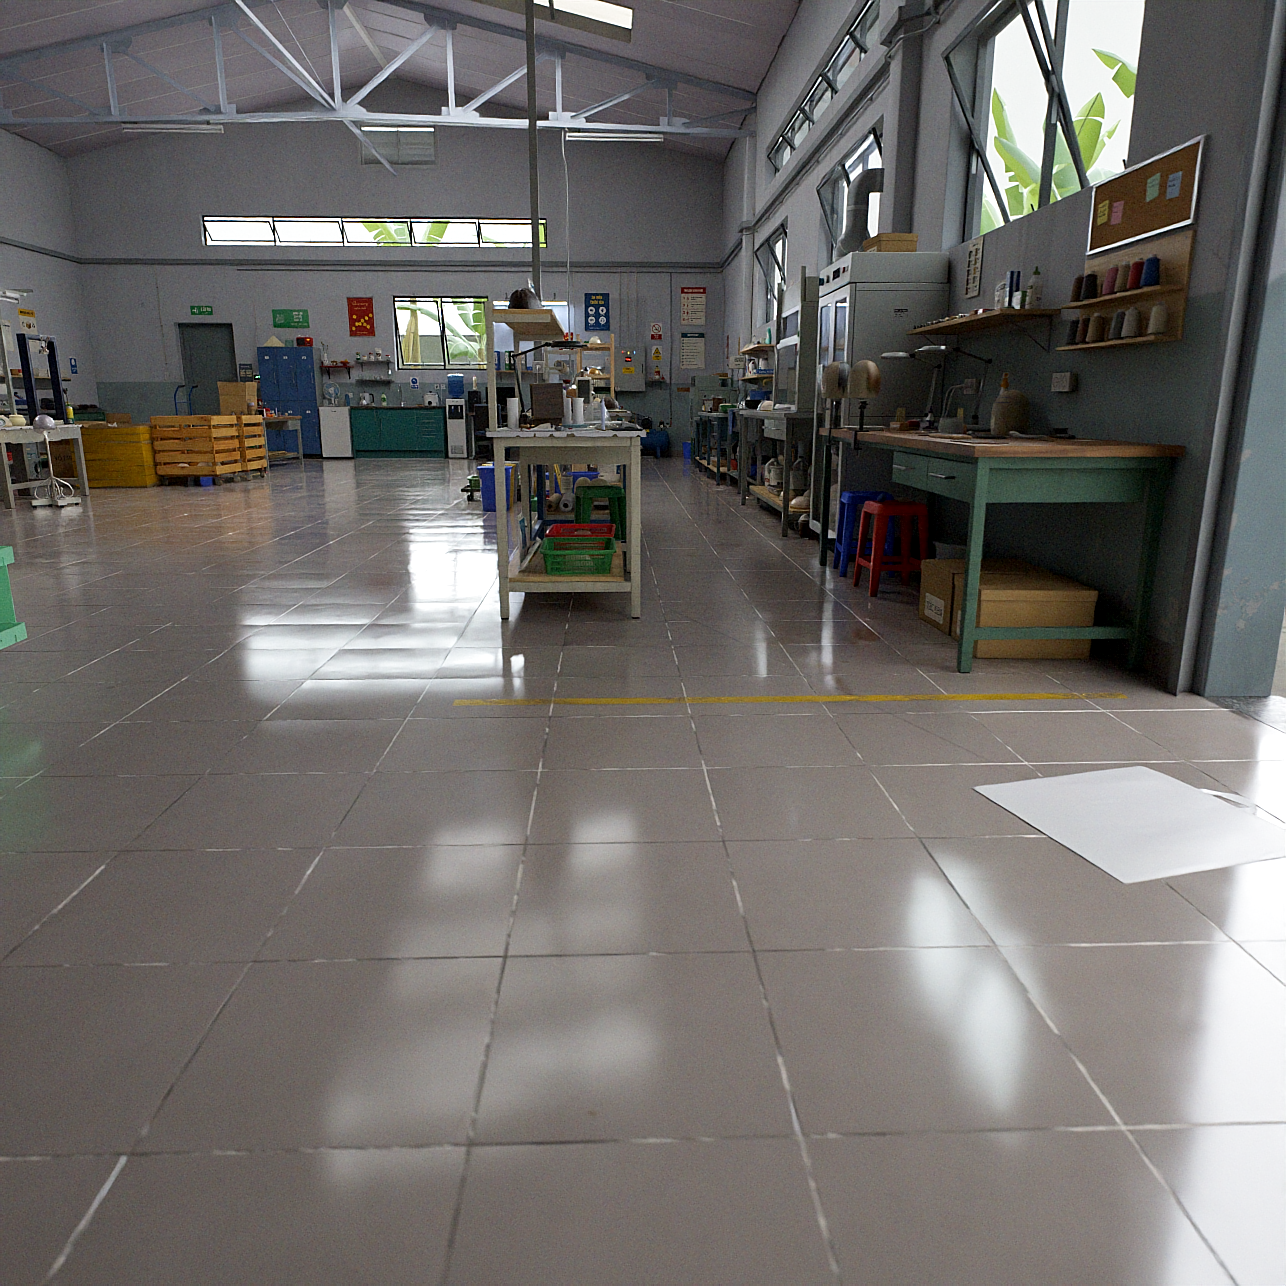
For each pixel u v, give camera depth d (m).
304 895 1.815
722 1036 1.412
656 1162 1.177
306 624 4.034
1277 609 2.989
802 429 6.565
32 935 1.677
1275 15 2.578
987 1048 1.386
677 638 3.801
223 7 11.557
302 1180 1.149
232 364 16.091
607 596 4.625
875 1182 1.148
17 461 9.505
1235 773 2.418
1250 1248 1.058
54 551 6.000
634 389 16.093
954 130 5.276
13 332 13.718
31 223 14.169
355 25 12.857
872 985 1.536
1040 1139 1.215
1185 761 2.502
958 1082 1.317
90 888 1.840
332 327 15.842
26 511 8.204
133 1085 1.309
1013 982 1.545
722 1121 1.245
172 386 15.974
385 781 2.361
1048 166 4.395
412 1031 1.422
